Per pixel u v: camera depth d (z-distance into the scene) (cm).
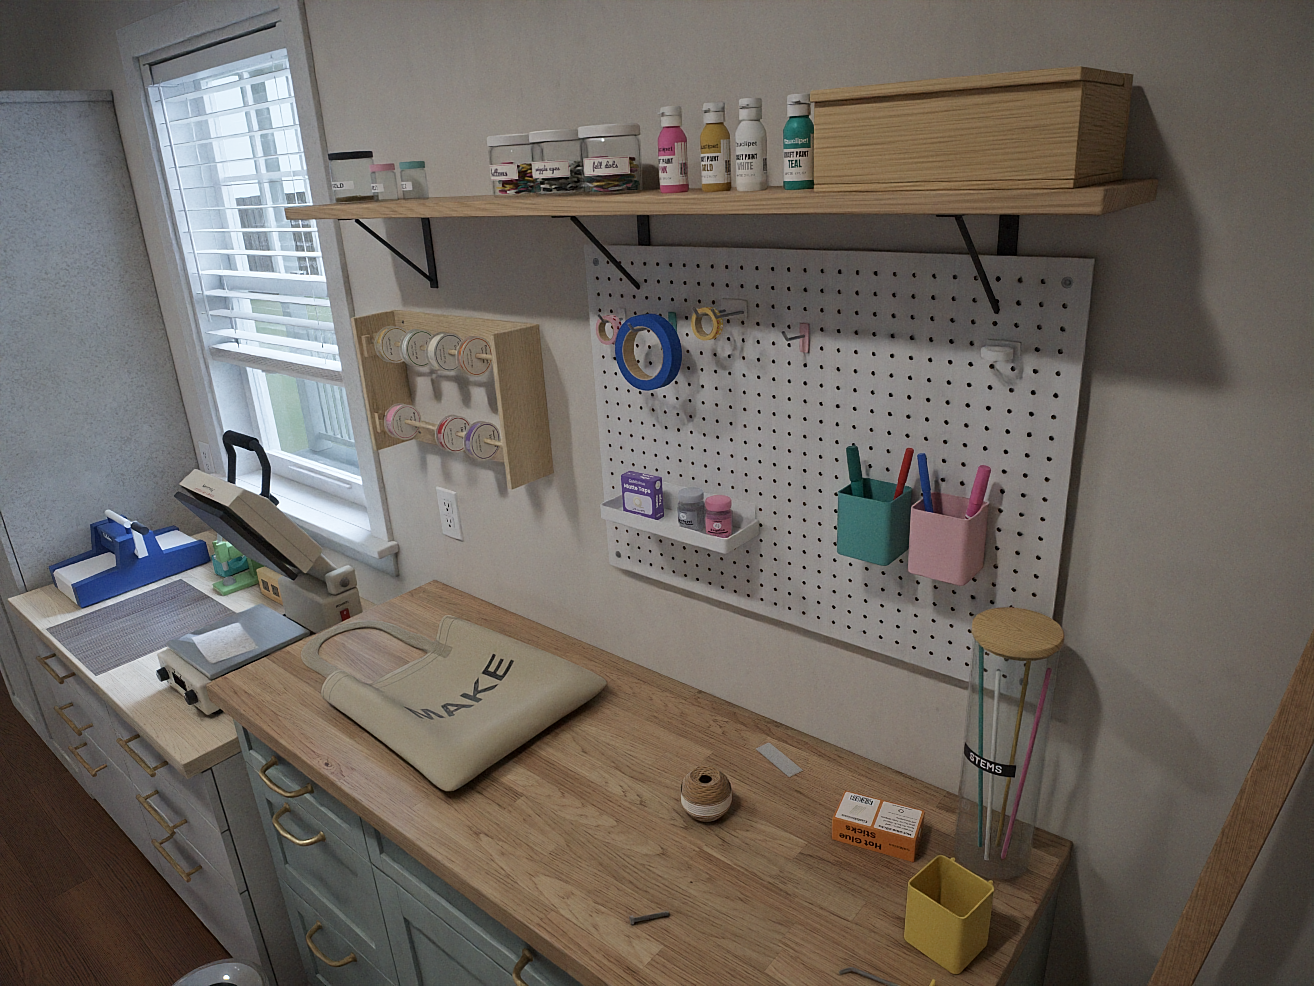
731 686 151.3
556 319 151.6
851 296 111.9
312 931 174.4
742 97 115.5
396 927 148.2
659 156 110.5
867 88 83.8
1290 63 78.0
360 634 181.7
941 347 106.2
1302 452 86.8
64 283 241.6
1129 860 112.7
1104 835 114.0
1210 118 83.3
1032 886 110.2
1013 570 109.0
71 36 247.9
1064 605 108.2
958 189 82.2
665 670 161.4
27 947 220.5
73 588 233.0
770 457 128.1
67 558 255.5
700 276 126.3
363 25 161.2
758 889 112.7
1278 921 102.2
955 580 106.7
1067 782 115.2
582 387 152.6
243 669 170.8
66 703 246.8
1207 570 96.1
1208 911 96.6
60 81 262.8
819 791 129.5
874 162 86.5
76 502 254.7
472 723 146.6
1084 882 118.0
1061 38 89.5
